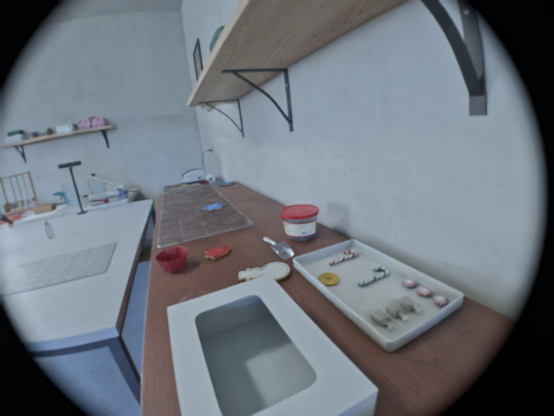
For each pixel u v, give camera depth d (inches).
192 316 10.83
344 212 23.86
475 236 12.66
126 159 100.12
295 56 23.63
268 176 40.87
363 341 11.28
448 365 8.98
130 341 43.82
